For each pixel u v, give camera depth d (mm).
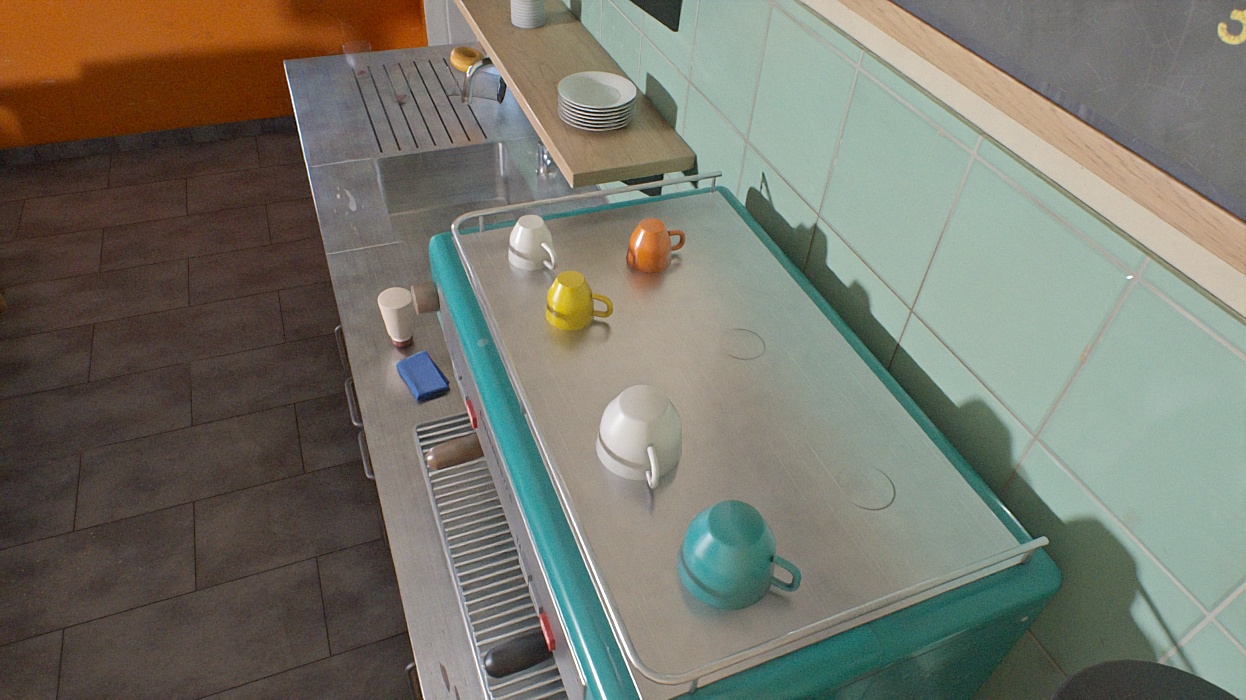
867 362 918
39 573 2112
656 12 1276
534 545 749
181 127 3647
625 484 767
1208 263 606
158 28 3357
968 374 856
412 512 1266
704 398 856
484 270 991
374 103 2229
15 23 3160
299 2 3495
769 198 1159
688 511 749
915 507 770
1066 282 716
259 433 2499
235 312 2892
